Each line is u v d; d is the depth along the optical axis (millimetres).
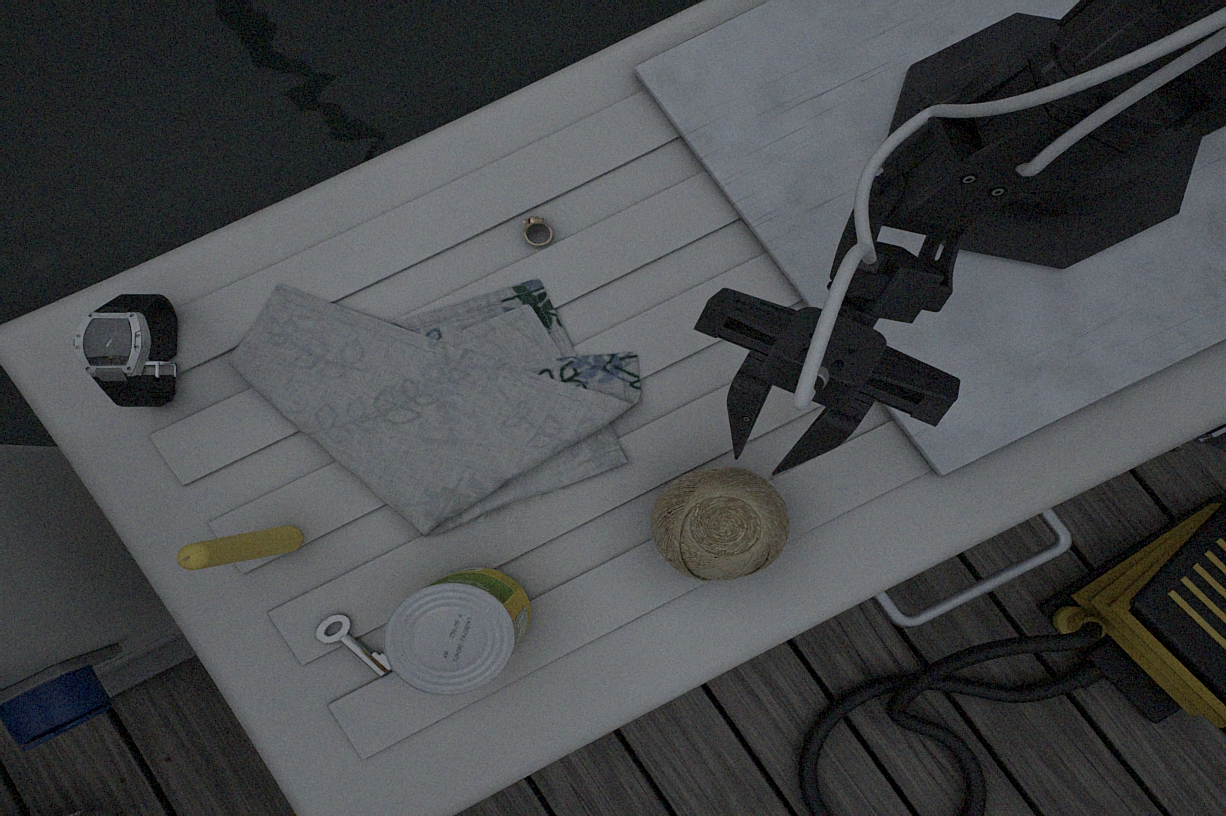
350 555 681
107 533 849
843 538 682
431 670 571
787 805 1628
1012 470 687
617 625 672
